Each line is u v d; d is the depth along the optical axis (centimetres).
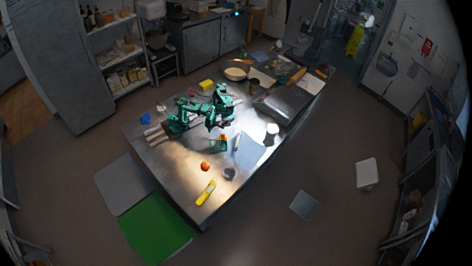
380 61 216.8
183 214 152.2
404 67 204.7
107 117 231.7
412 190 125.4
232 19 294.5
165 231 92.1
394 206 133.2
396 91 234.3
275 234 137.8
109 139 206.9
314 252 119.9
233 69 154.4
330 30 480.3
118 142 204.9
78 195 151.5
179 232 92.4
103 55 216.6
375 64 250.6
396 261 65.4
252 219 149.5
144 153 100.4
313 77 158.1
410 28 156.0
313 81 153.6
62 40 132.7
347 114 246.3
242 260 121.8
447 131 105.7
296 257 119.2
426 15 125.6
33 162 166.9
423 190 116.3
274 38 395.4
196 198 83.7
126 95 263.7
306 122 234.7
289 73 160.2
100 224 134.6
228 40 319.6
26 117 219.6
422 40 153.9
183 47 256.1
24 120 214.5
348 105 260.8
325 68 168.5
